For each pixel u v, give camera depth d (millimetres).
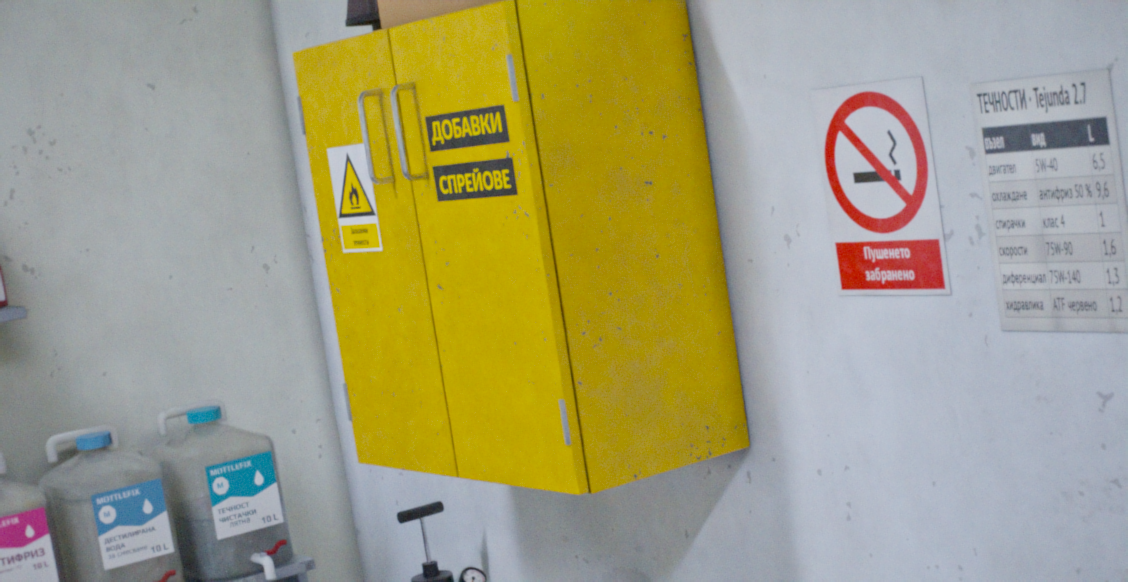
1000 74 2163
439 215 2632
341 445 3666
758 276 2579
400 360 2795
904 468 2414
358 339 2888
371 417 2900
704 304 2601
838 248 2437
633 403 2529
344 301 2902
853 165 2387
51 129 3325
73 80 3349
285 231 3600
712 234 2609
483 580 3203
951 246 2277
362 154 2774
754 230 2568
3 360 3273
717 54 2562
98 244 3379
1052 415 2193
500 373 2579
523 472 2578
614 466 2511
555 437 2499
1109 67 2032
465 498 3320
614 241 2512
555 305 2459
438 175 2614
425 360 2736
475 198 2548
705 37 2576
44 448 3317
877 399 2432
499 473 2628
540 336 2484
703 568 2798
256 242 3564
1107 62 2033
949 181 2260
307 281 3627
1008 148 2172
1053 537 2224
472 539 3327
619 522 2952
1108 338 2104
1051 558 2233
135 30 3419
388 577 3610
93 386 3372
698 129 2595
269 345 3579
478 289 2585
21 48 3291
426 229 2667
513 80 2422
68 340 3345
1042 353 2189
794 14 2425
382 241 2774
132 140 3417
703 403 2599
